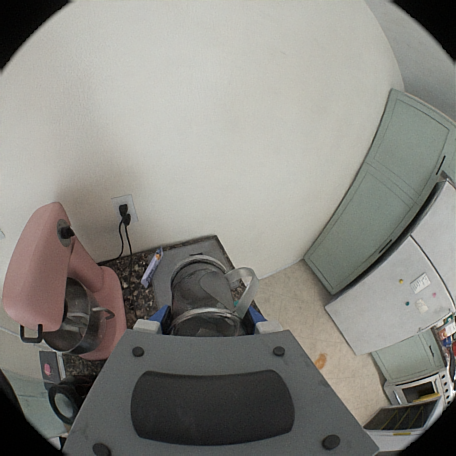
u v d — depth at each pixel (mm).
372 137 757
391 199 786
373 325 852
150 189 436
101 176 324
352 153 783
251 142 477
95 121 221
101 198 364
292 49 246
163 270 537
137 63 174
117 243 501
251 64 273
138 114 271
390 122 580
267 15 139
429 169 425
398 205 739
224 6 105
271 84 338
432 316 349
